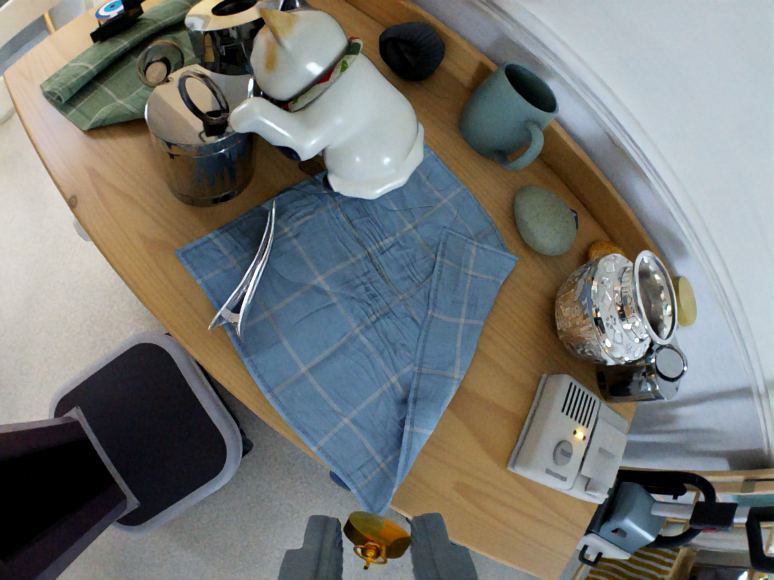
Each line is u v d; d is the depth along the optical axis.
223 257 0.238
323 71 0.178
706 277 0.368
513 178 0.374
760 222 0.263
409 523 0.939
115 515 0.430
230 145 0.189
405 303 0.282
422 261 0.298
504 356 0.305
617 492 0.512
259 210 0.256
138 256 0.212
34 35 1.201
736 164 0.250
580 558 0.504
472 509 0.254
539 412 0.284
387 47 0.308
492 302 0.300
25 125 0.179
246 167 0.231
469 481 0.260
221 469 0.628
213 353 0.219
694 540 1.172
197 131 0.173
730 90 0.201
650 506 0.479
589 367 0.345
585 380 0.338
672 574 1.094
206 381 0.737
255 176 0.263
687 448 0.676
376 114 0.213
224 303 0.228
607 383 0.330
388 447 0.245
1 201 0.668
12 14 0.346
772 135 0.189
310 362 0.242
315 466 0.925
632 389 0.300
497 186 0.359
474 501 0.256
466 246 0.317
